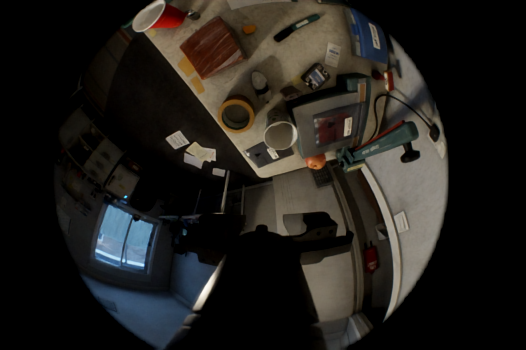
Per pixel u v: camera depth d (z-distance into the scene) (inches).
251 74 7.99
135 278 35.83
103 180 31.84
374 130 10.76
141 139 44.94
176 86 27.91
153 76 22.59
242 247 2.23
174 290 52.92
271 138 11.22
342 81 6.53
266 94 9.10
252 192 76.95
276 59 6.90
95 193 32.77
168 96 30.30
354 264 25.95
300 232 3.80
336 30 3.01
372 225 31.48
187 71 7.41
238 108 11.20
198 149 52.71
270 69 7.73
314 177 53.41
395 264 5.58
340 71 6.44
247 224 64.83
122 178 45.77
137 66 16.96
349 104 7.34
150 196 51.85
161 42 4.14
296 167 19.15
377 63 3.62
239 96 9.57
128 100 26.38
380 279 15.16
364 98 6.32
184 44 3.72
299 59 6.58
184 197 105.94
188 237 3.88
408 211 6.21
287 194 58.69
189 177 74.51
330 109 8.25
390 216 10.32
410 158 2.77
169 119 38.34
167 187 89.53
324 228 2.98
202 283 51.39
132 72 17.85
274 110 10.75
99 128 29.27
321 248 3.00
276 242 2.37
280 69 7.64
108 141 35.71
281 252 2.01
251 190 78.35
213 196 93.29
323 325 14.97
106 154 34.65
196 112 37.29
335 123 8.84
